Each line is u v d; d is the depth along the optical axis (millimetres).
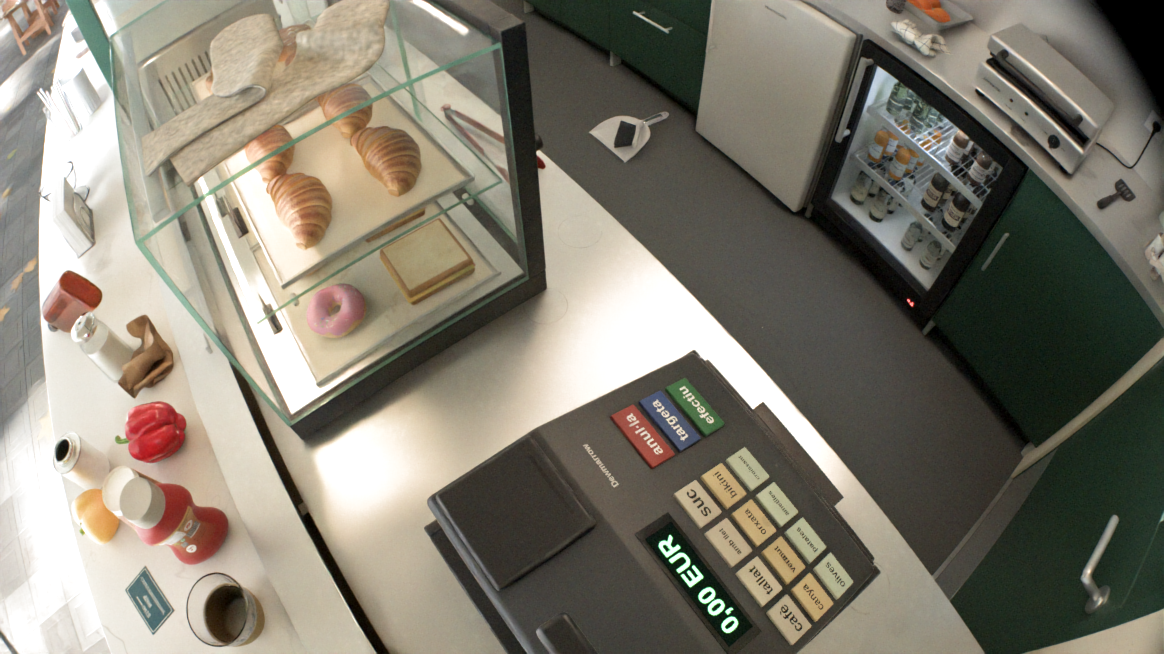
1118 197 1080
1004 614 884
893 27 1362
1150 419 802
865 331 1943
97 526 693
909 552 742
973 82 1206
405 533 798
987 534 1441
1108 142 1198
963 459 1724
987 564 1229
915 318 1958
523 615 554
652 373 707
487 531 578
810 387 1865
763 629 551
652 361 886
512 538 574
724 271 2066
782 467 667
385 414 872
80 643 1598
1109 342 1153
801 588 579
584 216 1008
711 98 2113
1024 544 1086
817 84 1632
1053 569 825
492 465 605
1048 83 977
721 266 2075
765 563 593
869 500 779
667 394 693
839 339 1934
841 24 1444
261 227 709
